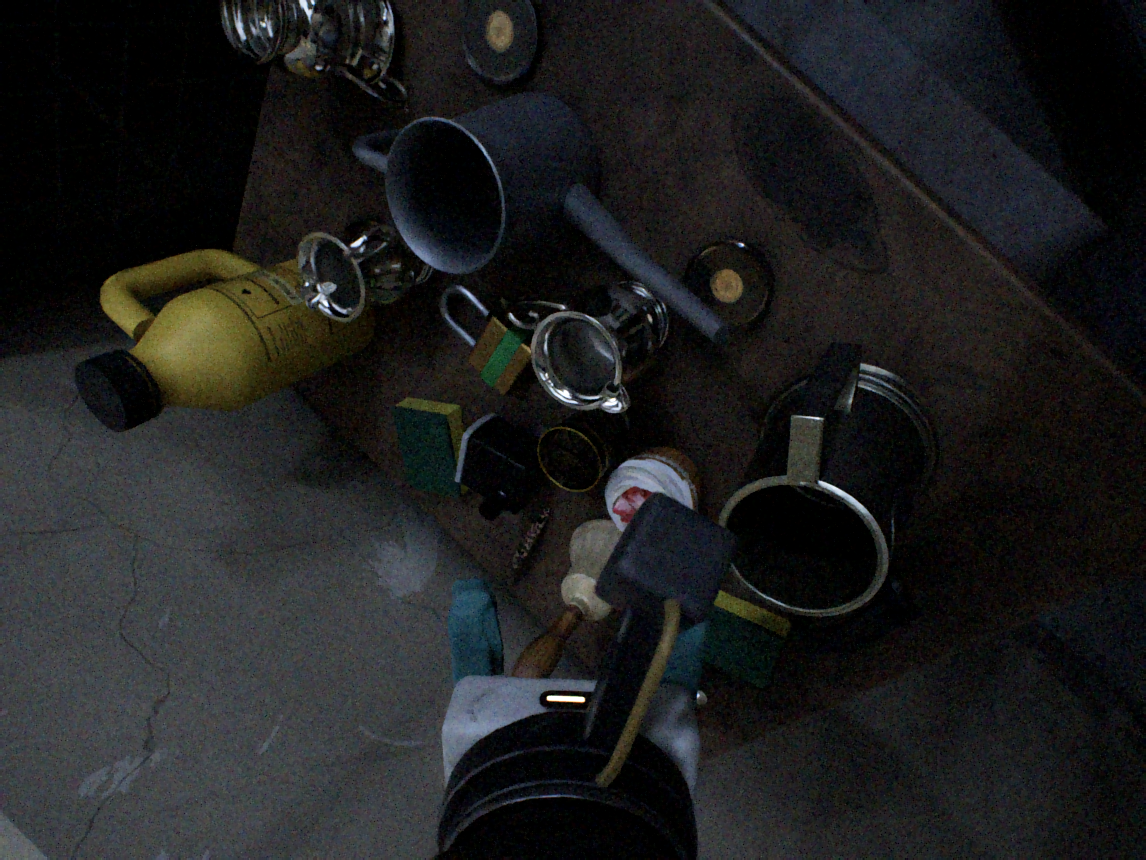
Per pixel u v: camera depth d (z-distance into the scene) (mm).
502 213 365
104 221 727
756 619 525
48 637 501
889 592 427
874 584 341
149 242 670
